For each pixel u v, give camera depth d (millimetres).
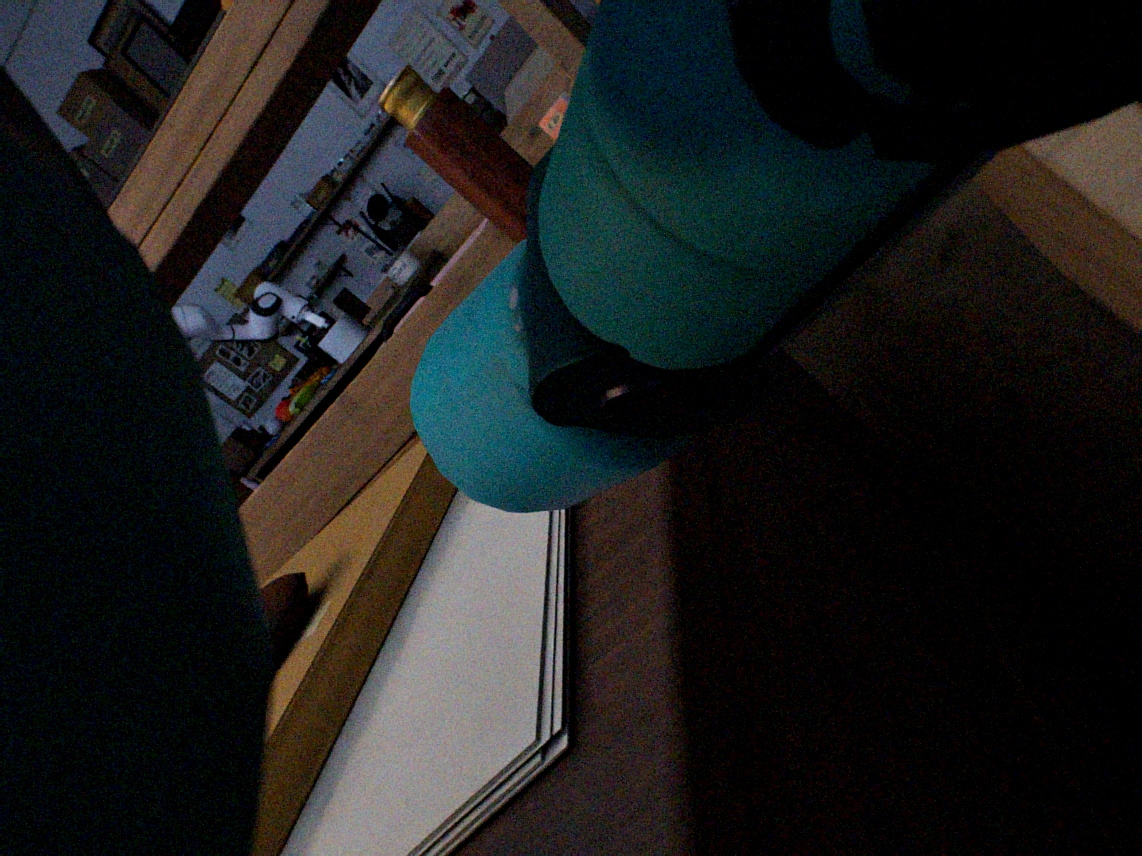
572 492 70
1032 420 763
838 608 379
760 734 254
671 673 222
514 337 60
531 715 248
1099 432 764
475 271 704
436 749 286
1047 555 833
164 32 5422
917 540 561
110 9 5456
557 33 620
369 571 425
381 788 302
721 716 222
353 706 386
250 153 711
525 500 73
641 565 270
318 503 839
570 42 622
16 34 5592
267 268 5969
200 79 644
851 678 339
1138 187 181
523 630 290
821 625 353
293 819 348
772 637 303
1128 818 458
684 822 186
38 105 5807
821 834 243
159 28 5418
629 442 64
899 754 324
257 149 723
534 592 304
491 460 68
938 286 708
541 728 242
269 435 4237
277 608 433
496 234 687
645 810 195
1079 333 721
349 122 5672
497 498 73
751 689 268
